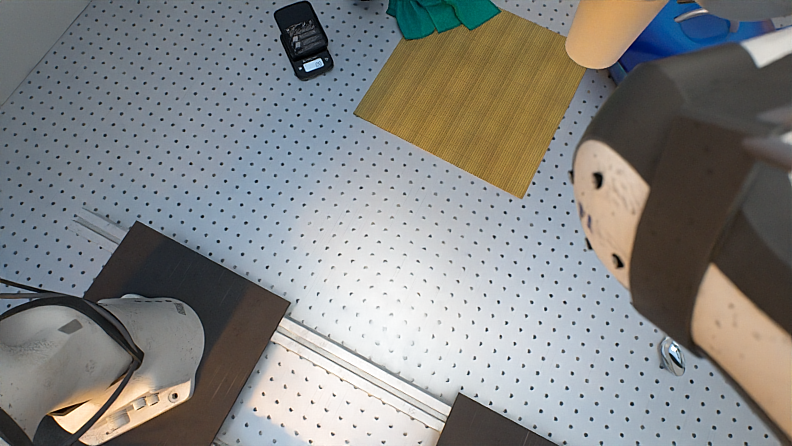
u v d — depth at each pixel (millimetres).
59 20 764
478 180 706
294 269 664
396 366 625
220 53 771
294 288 656
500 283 659
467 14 783
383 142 724
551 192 701
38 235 677
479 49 772
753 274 93
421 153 719
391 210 691
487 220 687
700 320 114
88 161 712
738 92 98
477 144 721
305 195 697
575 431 602
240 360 583
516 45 775
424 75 757
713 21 689
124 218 685
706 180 98
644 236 118
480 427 561
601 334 639
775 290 88
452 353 630
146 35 781
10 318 370
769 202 94
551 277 662
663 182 108
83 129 728
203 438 556
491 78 756
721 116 93
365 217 687
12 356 298
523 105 741
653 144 117
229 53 771
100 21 789
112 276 613
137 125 731
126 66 763
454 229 683
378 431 601
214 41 778
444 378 621
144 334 474
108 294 606
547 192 701
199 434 557
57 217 685
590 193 145
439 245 675
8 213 687
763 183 96
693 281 108
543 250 674
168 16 797
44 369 315
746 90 97
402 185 703
